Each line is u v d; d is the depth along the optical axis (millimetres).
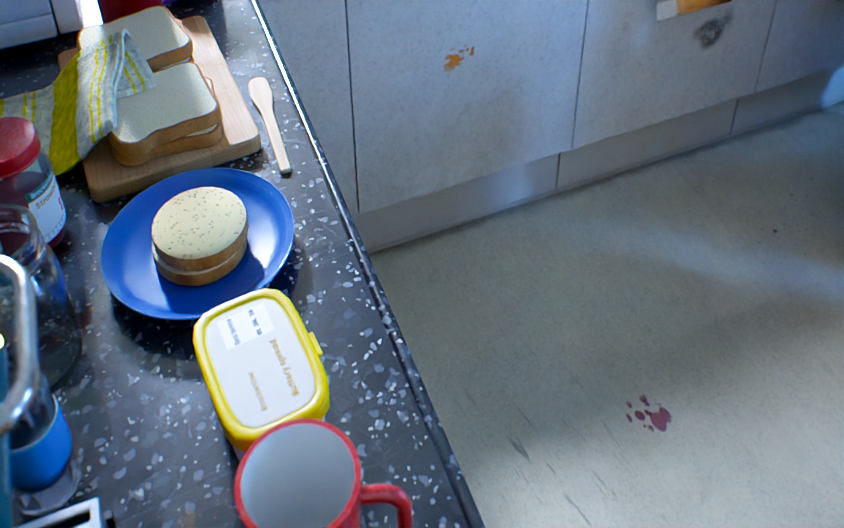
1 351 464
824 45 2395
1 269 433
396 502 535
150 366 710
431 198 2186
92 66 905
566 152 2292
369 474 641
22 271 431
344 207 842
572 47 2038
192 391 692
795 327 2027
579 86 2112
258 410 610
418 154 2023
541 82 2057
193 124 865
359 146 1942
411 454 652
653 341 1999
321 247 804
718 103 2346
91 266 788
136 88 891
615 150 2363
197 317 716
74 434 665
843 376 1930
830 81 2576
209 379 627
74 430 668
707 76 2273
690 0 2073
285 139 914
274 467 563
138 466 646
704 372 1938
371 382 698
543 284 2122
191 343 726
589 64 2087
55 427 596
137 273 768
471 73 1960
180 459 650
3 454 420
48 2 1002
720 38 2218
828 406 1875
